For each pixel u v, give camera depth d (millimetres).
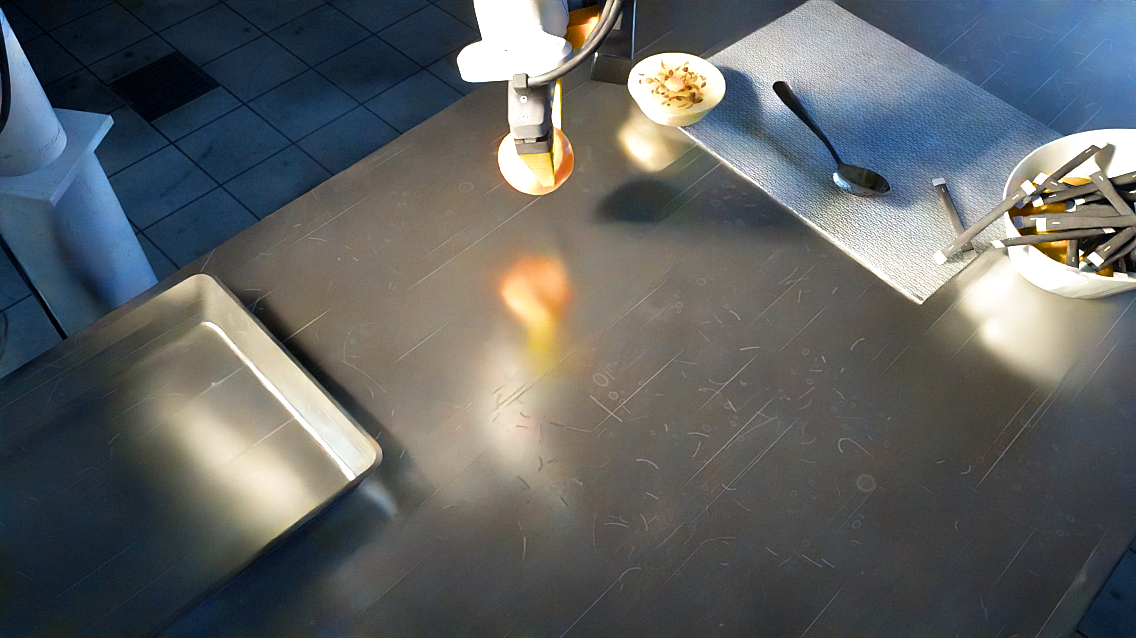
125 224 1163
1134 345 905
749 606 743
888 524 787
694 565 762
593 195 1016
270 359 849
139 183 2175
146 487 796
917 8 1234
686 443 831
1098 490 810
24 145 1002
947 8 1235
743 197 1017
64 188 1023
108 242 1130
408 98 2372
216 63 2444
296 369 821
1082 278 876
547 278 944
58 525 774
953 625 736
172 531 772
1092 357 895
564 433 835
